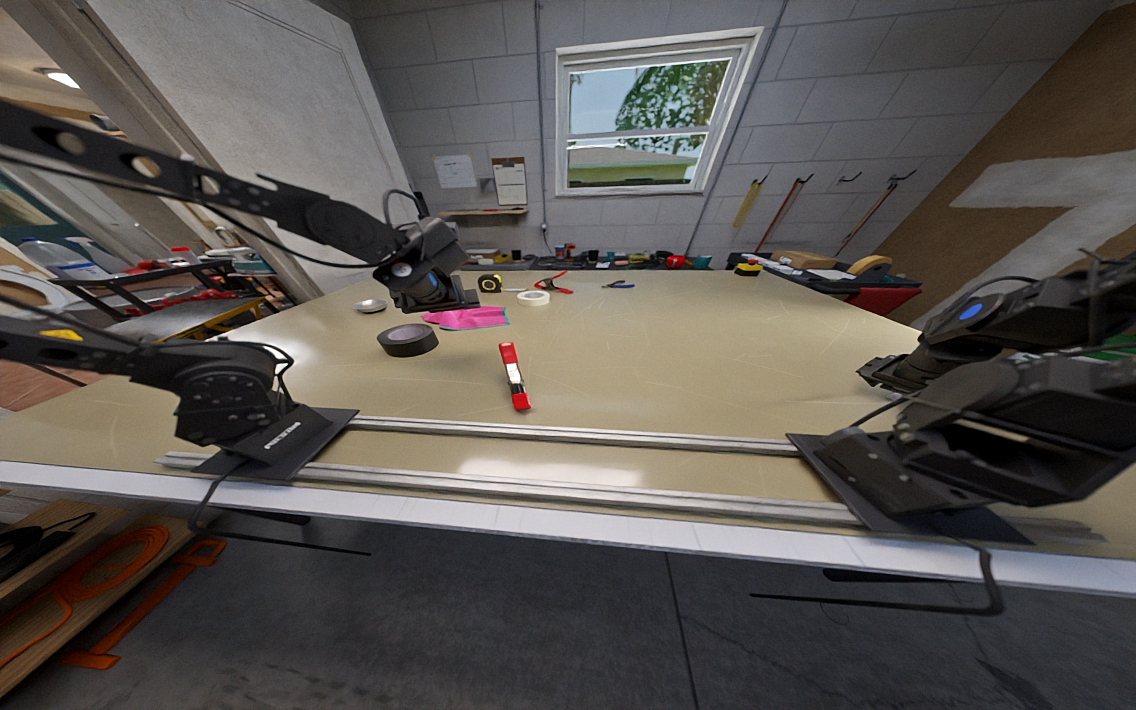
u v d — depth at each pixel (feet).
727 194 5.576
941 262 4.873
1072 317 0.755
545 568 2.709
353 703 2.005
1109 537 0.846
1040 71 3.921
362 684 2.083
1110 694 1.955
